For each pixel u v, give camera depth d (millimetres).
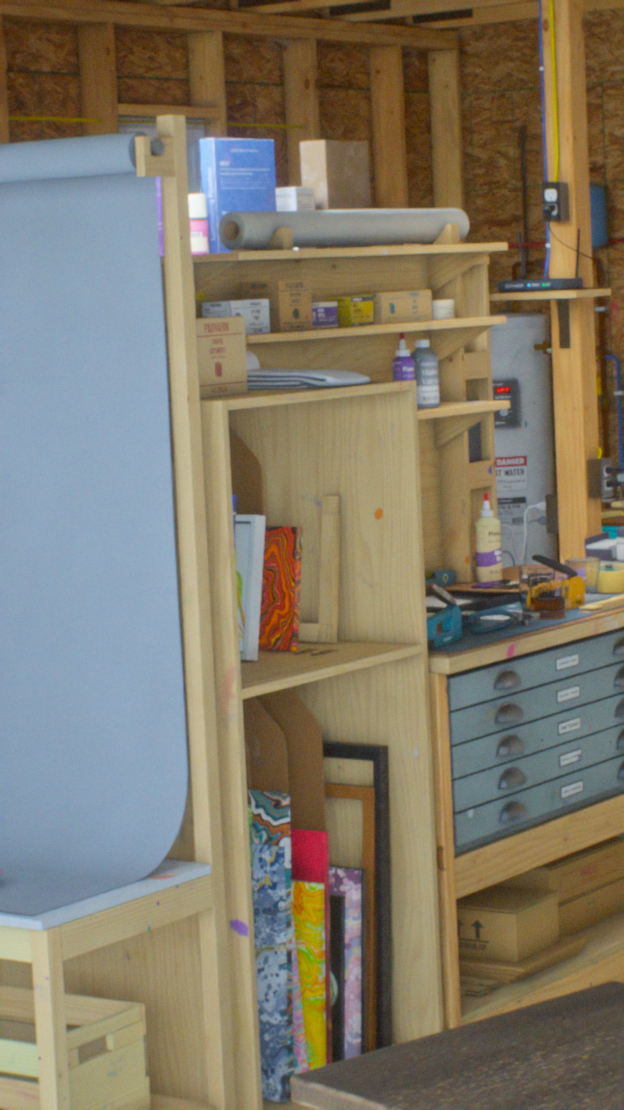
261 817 5257
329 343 6354
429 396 6409
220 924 4947
